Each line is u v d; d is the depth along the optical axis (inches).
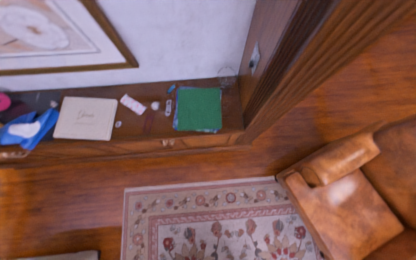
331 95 76.51
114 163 69.79
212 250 62.07
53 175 68.81
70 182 68.13
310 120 73.79
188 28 30.02
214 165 69.45
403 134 42.59
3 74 35.91
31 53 31.76
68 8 24.13
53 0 23.01
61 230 64.15
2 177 68.78
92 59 34.19
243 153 70.55
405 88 77.12
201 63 39.89
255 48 27.70
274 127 73.11
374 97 76.18
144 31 29.90
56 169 69.36
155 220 64.48
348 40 13.93
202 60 38.86
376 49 81.96
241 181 67.73
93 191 67.27
